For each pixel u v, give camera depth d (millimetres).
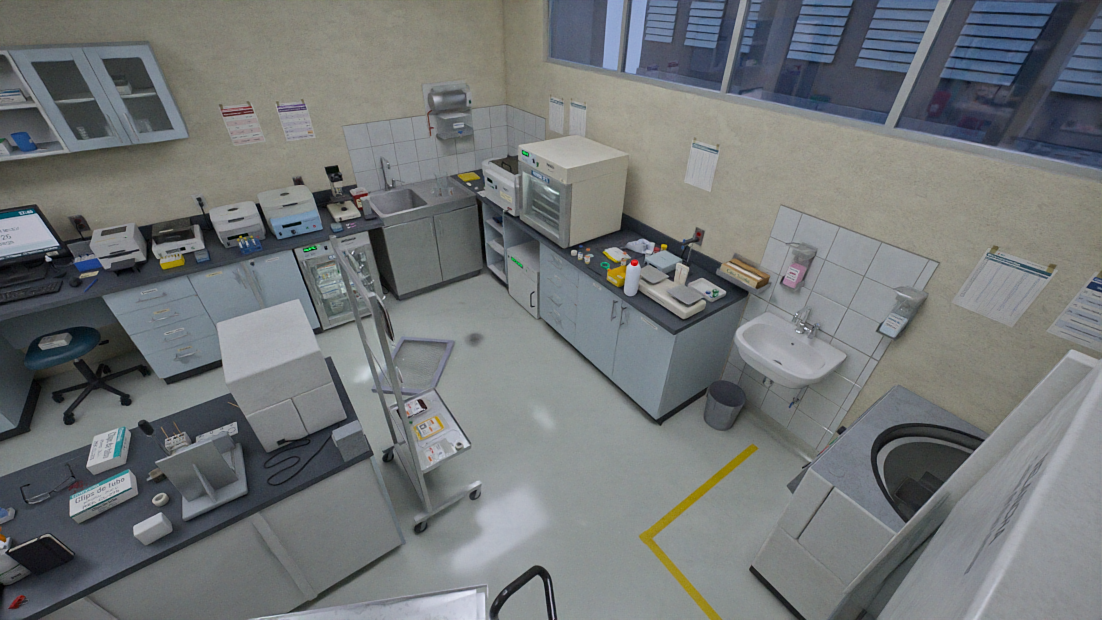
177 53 2922
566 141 3345
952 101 9143
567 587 2235
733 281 2718
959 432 1920
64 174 2892
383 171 4009
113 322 3394
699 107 2685
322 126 3610
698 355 2854
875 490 1694
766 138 2413
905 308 2126
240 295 3243
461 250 4277
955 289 1948
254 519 1655
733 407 2867
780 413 2933
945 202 1878
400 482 2693
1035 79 4236
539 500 2611
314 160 3697
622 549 2390
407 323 3952
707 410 3037
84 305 3241
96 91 2606
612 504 2597
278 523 1745
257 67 3193
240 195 3514
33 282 2804
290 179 3662
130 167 3060
